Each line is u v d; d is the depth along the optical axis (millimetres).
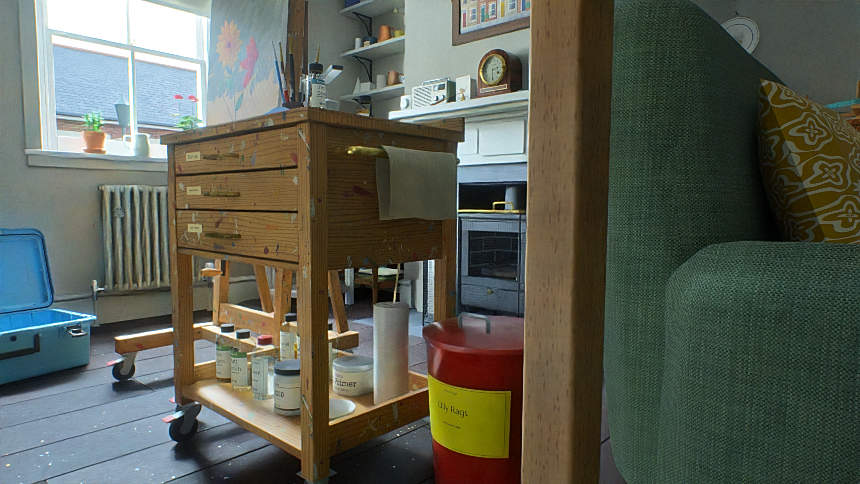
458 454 1026
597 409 287
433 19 3073
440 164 1135
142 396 1759
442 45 3039
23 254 2250
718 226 506
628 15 515
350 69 3949
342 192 1051
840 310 384
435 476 1105
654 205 504
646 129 506
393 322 1252
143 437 1451
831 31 2149
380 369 1270
